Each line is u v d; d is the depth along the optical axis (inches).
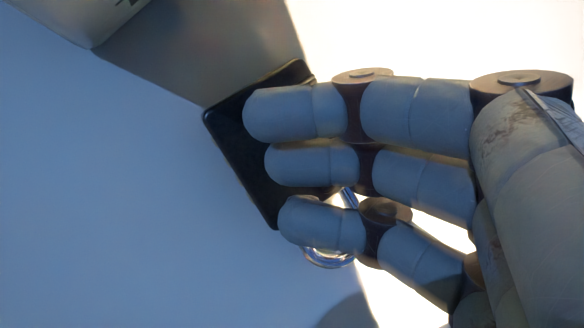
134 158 5.84
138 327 6.18
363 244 4.15
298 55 6.26
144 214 5.98
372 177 3.97
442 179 3.44
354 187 4.24
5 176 5.46
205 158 6.10
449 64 6.95
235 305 6.53
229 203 6.29
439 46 6.86
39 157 5.53
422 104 2.99
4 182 5.46
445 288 3.51
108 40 5.56
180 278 6.24
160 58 5.76
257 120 3.69
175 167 6.01
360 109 3.42
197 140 6.04
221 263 6.38
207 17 5.85
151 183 5.95
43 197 5.61
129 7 4.93
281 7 6.10
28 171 5.52
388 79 3.31
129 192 5.89
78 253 5.82
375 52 6.58
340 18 6.35
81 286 5.89
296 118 3.62
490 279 2.53
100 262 5.91
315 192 5.73
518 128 2.04
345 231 4.14
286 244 6.62
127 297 6.08
